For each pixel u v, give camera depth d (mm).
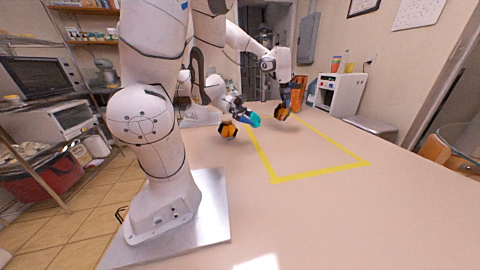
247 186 561
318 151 769
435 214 445
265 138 913
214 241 376
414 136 1253
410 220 430
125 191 1459
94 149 1685
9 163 1021
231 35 768
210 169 632
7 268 918
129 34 248
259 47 851
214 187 539
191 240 379
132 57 271
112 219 1196
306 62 2226
